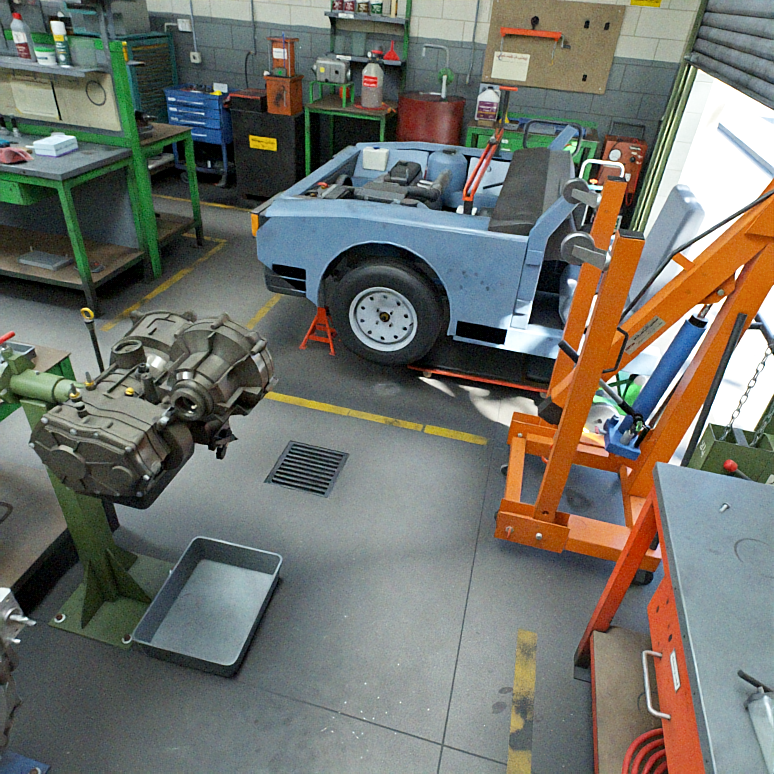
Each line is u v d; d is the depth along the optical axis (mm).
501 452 2789
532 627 2030
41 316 3546
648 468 2215
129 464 1244
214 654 1870
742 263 1727
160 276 4099
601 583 2202
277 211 2705
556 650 1964
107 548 1876
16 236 3973
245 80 5650
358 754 1660
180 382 1296
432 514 2432
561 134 3573
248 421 2853
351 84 4990
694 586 1150
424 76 5232
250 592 2065
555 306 3120
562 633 2018
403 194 3042
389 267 2737
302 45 5347
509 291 2614
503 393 3200
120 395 1355
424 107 4750
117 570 1924
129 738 1654
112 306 3708
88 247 3903
